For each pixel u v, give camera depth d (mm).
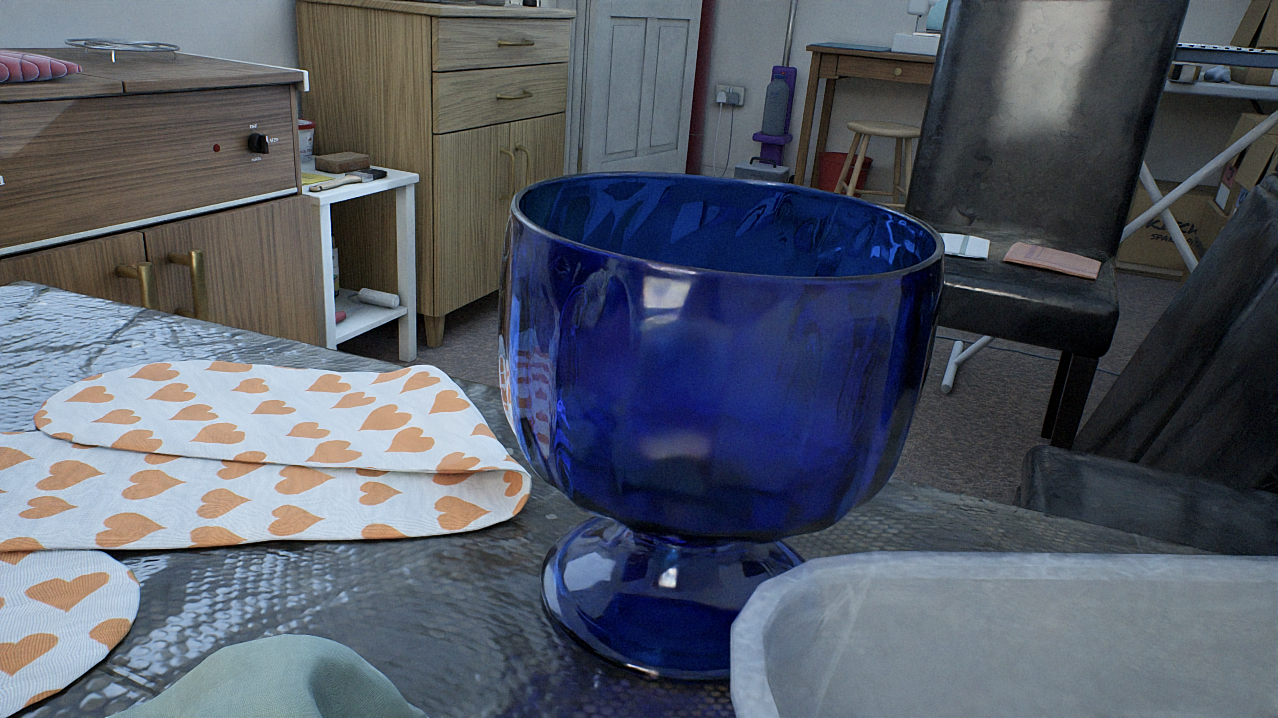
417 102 2161
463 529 318
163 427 363
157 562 291
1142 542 342
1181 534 951
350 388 409
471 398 411
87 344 438
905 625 291
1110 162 1920
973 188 2036
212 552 298
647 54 3954
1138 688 273
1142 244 3757
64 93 1285
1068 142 1939
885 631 287
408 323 2272
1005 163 1996
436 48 2098
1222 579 325
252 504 320
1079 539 341
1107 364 2708
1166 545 341
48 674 241
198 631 263
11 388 394
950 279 1690
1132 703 267
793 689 260
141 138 1430
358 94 2218
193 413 379
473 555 307
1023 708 261
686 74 4267
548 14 2494
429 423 369
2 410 375
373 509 323
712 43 4642
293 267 1762
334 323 2012
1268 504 1035
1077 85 1909
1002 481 1972
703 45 4511
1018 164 1986
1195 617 305
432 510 326
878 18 4308
